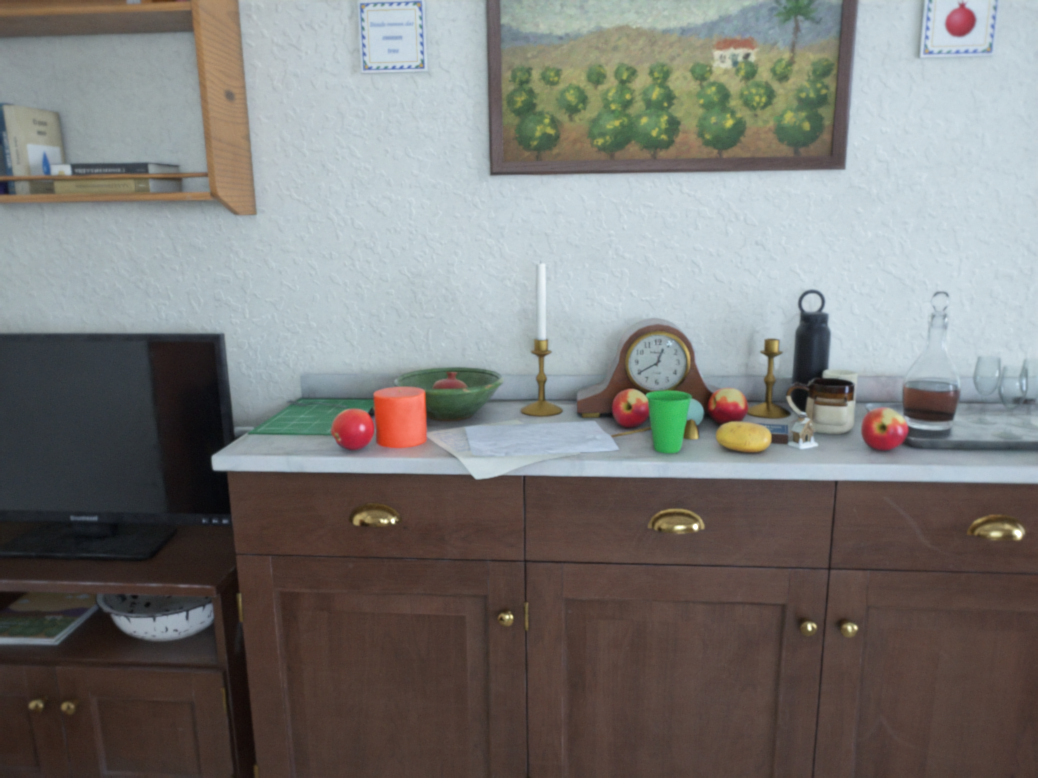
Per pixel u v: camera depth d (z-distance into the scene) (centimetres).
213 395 174.6
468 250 187.1
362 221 187.7
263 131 184.9
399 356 194.3
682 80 174.3
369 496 153.5
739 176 178.4
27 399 178.6
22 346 175.8
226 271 193.1
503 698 161.0
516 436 161.7
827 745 157.3
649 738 160.4
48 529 192.1
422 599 158.3
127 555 177.2
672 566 151.6
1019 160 172.9
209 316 196.1
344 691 163.9
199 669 172.6
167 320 197.2
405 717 164.0
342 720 165.5
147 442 178.5
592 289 186.8
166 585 166.0
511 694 160.6
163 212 191.2
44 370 176.6
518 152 180.6
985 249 177.5
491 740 163.6
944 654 151.1
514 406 186.3
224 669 172.4
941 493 144.1
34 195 172.4
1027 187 173.9
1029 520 143.8
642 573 152.4
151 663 174.5
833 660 153.2
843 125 172.5
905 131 173.5
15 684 176.1
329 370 196.6
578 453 150.2
